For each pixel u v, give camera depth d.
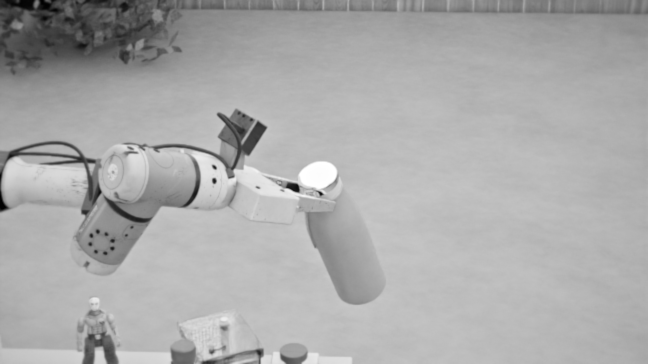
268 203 1.325
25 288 3.781
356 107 5.312
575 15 6.682
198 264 3.925
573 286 3.768
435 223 4.201
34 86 5.611
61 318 3.605
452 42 6.220
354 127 5.082
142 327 3.552
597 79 5.648
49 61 5.967
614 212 4.275
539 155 4.777
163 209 4.326
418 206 4.334
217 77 5.715
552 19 6.610
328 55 6.026
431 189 4.474
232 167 1.326
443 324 3.556
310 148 4.864
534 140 4.928
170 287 3.780
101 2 6.386
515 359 3.374
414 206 4.334
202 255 3.985
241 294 3.735
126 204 1.262
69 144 1.402
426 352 3.411
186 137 4.987
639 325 3.542
